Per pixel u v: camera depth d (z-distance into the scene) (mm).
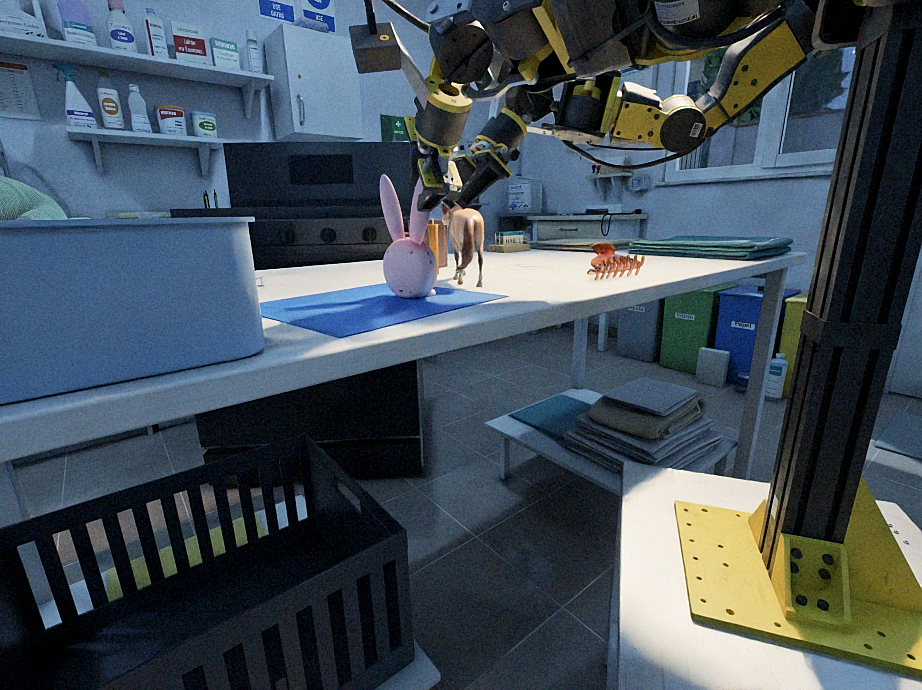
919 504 1435
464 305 601
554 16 346
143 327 339
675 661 460
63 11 1842
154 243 333
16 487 826
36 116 1960
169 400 338
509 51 401
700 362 2462
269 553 987
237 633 540
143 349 342
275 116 2517
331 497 923
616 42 349
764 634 482
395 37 421
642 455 1233
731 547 600
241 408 1496
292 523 1013
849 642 466
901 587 498
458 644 995
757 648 472
